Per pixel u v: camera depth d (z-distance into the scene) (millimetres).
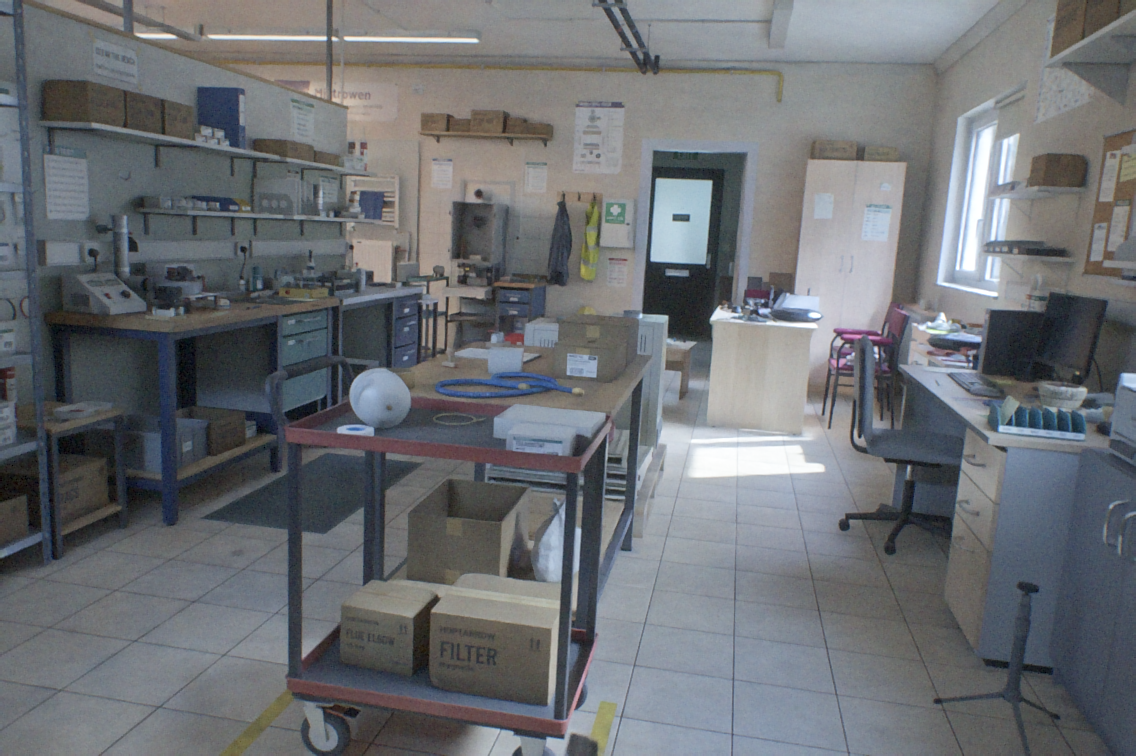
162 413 3561
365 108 8499
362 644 2195
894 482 4277
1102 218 3791
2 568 3139
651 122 8007
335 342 5024
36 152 3479
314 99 5647
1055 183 4041
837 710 2486
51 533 3223
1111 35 3228
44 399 3629
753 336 5941
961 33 6312
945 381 3749
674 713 2425
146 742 2165
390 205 8579
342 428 2033
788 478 4890
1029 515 2691
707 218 11311
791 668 2716
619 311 8343
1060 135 4424
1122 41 3230
